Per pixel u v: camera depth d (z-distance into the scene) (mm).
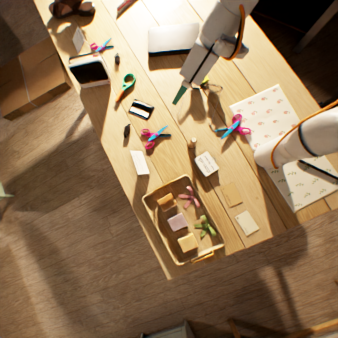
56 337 1541
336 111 285
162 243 650
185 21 675
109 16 756
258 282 1201
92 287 1485
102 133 729
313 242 1136
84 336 1479
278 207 569
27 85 1642
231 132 615
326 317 1091
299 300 1134
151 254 1386
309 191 549
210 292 1270
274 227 568
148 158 679
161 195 655
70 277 1537
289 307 1145
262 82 599
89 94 755
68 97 1643
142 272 1394
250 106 604
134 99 701
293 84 575
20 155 1738
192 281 1304
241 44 301
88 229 1520
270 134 585
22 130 1750
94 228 1508
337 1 857
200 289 1288
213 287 1268
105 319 1443
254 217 584
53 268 1582
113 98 727
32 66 1643
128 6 737
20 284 1660
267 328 1168
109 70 706
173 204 616
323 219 1129
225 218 606
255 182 589
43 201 1642
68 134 1618
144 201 662
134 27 724
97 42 762
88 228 1521
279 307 1160
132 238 1428
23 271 1658
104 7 765
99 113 738
